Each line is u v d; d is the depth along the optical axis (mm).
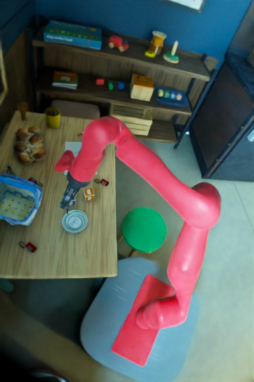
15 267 683
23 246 734
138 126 1827
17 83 1175
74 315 1043
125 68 1677
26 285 1058
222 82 1738
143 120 1784
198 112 2078
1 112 1001
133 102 1614
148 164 515
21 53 1160
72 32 1241
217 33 1556
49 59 1523
